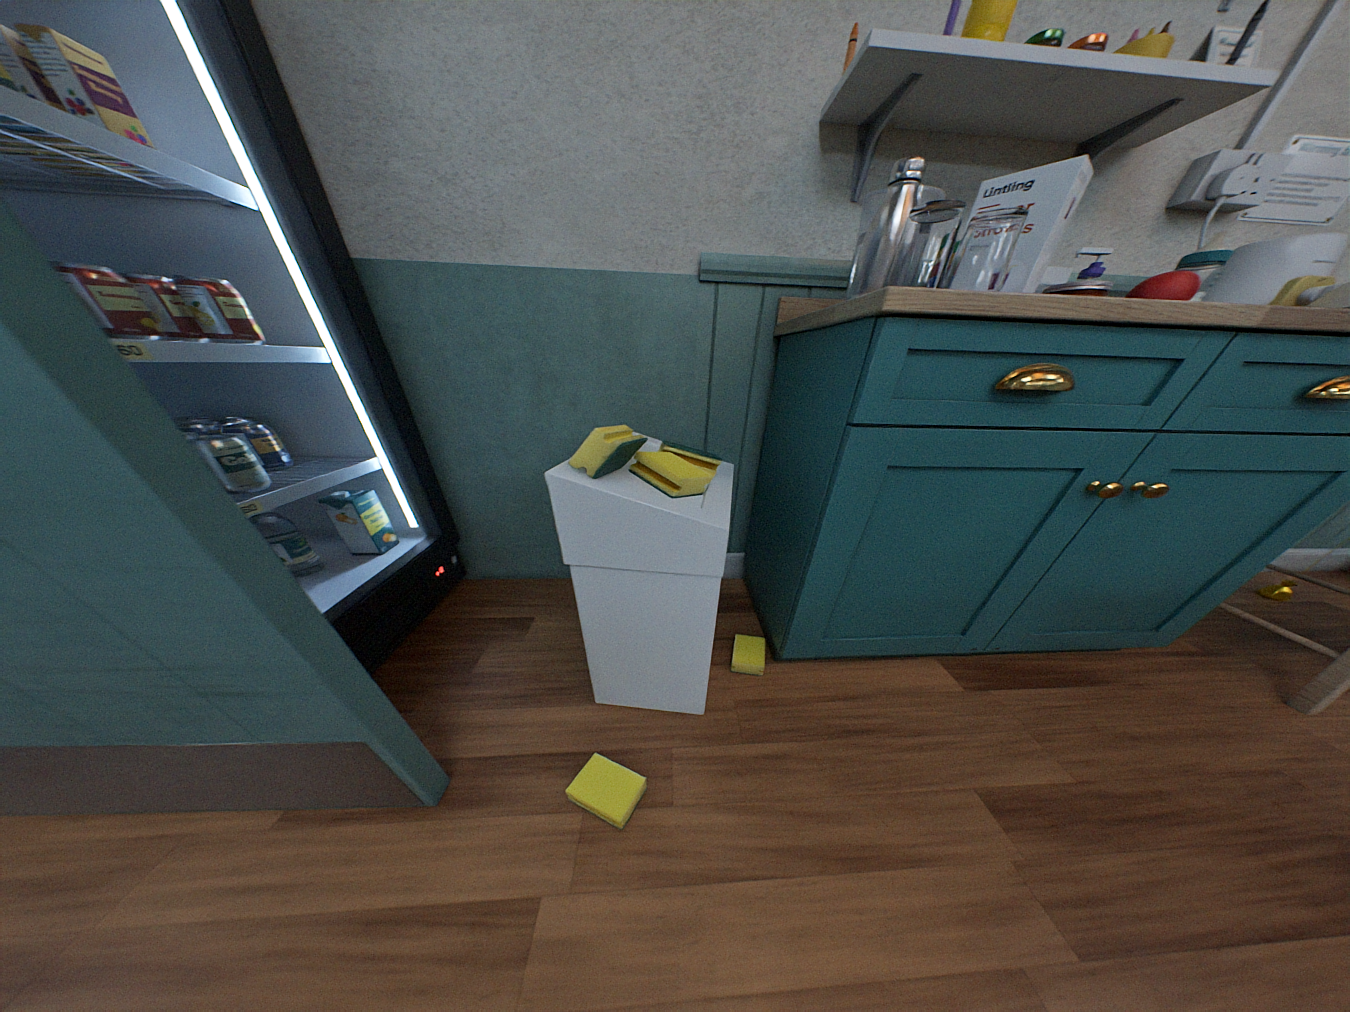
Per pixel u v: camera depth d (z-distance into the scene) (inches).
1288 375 19.67
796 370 27.37
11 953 16.46
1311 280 22.19
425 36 21.45
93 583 11.44
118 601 11.90
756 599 40.47
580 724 27.62
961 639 30.96
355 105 22.79
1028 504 23.56
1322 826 22.71
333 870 19.42
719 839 21.18
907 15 22.12
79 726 15.98
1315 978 16.90
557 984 16.09
